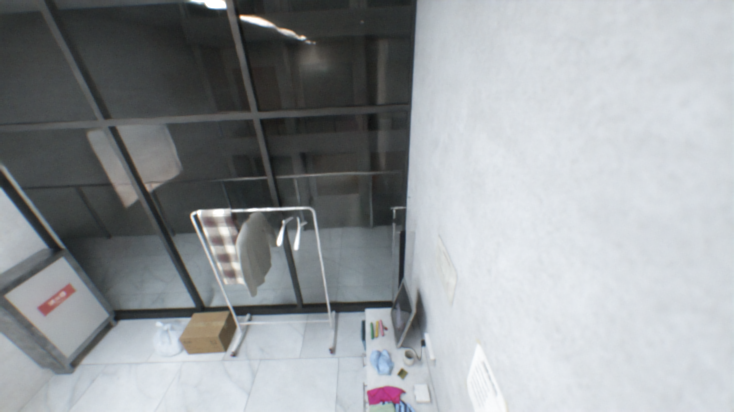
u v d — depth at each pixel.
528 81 0.591
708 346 0.296
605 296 0.422
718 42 0.277
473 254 0.936
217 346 2.643
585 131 0.446
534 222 0.591
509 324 0.715
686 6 0.302
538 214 0.576
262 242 2.292
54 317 2.416
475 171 0.890
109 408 2.296
